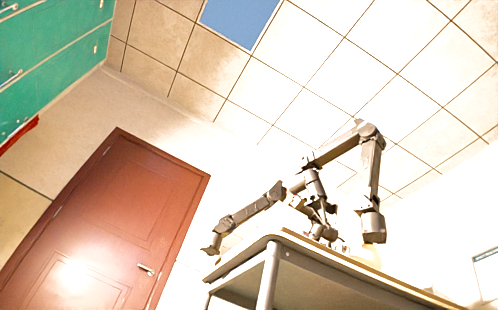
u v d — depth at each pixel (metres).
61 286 1.683
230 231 0.964
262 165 3.245
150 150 2.671
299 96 2.792
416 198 3.239
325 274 0.719
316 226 1.159
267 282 0.627
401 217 3.311
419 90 2.448
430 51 2.204
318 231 1.151
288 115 2.977
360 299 0.856
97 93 2.786
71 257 1.821
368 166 0.800
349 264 0.724
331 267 0.742
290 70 2.627
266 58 2.601
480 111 2.424
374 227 0.652
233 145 3.209
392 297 0.770
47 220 1.875
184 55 2.774
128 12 2.587
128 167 2.451
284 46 2.485
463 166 2.825
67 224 1.941
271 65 2.637
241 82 2.836
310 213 1.208
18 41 0.982
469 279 2.171
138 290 1.901
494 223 2.212
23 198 1.890
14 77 1.019
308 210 1.199
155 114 2.975
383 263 3.165
